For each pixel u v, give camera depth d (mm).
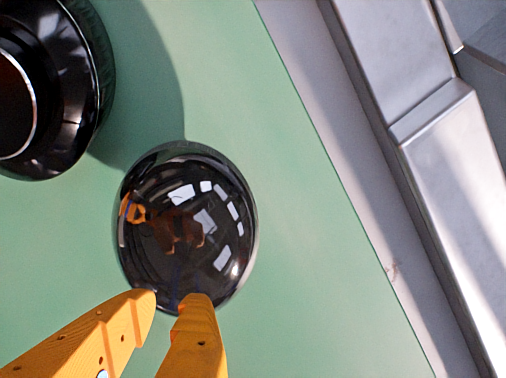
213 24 148
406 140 152
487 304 175
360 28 153
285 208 172
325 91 223
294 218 173
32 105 118
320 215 173
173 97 156
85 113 132
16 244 173
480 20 153
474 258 168
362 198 243
